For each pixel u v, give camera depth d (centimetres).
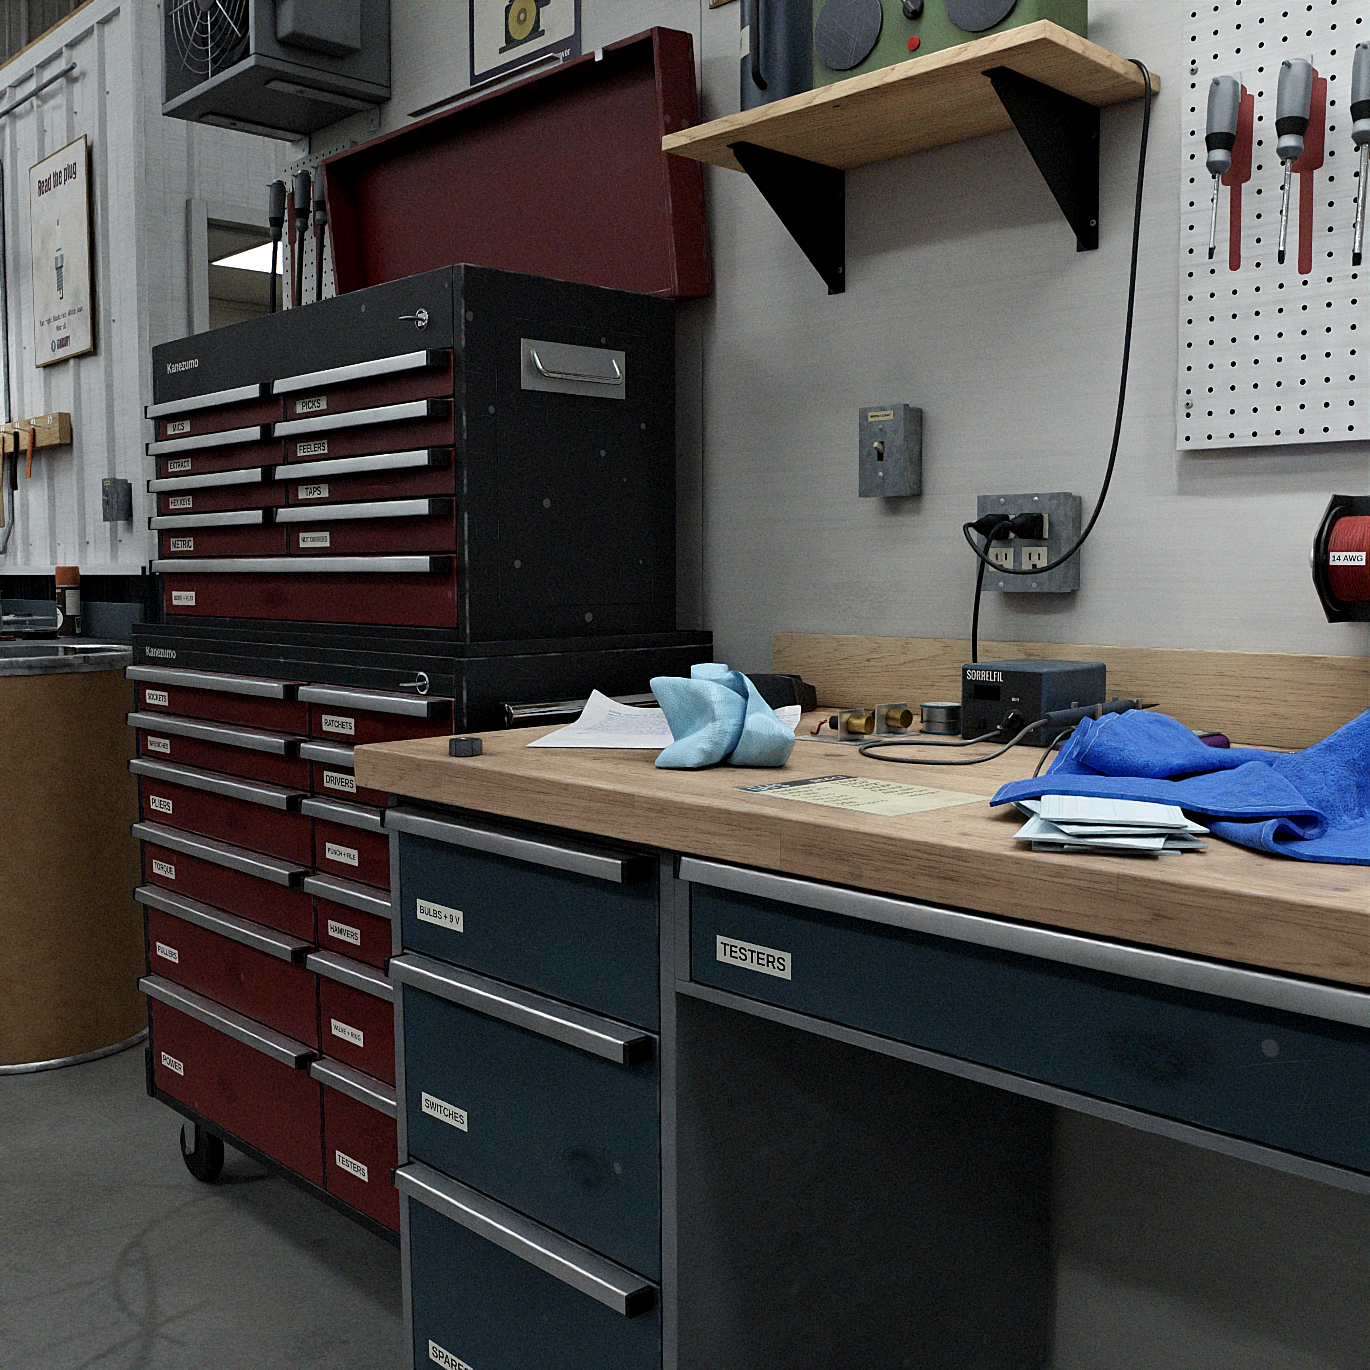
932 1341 159.1
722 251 207.8
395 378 189.7
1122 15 160.6
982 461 178.4
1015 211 172.5
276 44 248.8
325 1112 209.4
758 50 175.4
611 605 198.3
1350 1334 151.6
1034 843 99.2
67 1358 195.7
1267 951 84.3
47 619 427.2
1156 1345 168.6
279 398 212.1
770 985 118.7
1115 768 117.6
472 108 230.1
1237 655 154.3
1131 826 97.4
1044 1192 173.9
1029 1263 172.6
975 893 99.2
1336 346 144.5
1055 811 100.1
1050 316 170.1
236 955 226.5
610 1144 135.0
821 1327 144.9
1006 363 174.9
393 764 151.1
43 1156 264.3
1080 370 167.8
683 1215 129.7
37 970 308.3
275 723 212.1
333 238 264.0
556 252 229.3
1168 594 161.7
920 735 163.7
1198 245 154.2
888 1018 109.9
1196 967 88.5
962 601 182.0
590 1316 139.0
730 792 123.3
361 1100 196.0
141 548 379.6
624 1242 134.5
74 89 399.7
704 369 212.0
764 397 203.8
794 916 116.2
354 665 195.2
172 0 271.3
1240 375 151.9
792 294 198.8
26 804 304.8
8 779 302.9
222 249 601.3
